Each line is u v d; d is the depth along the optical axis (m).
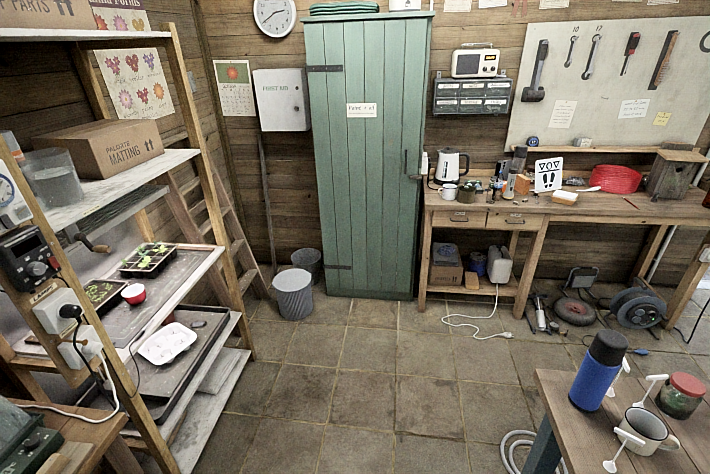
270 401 1.926
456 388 1.960
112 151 1.204
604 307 2.477
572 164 2.316
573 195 2.000
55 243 0.882
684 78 1.973
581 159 2.293
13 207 0.753
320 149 2.100
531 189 2.185
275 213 2.840
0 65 1.147
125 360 1.130
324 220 2.343
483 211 2.037
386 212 2.247
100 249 0.955
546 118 2.177
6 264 0.753
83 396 1.445
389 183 2.145
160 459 1.343
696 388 0.916
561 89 2.087
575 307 2.413
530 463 1.245
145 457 1.579
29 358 1.168
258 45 2.228
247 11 2.141
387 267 2.461
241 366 2.007
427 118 2.303
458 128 2.307
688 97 2.015
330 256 2.485
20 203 0.766
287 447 1.705
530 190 2.170
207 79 2.341
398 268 2.452
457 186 2.278
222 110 2.470
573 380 1.075
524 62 2.045
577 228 2.534
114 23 1.581
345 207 2.272
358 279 2.553
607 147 2.127
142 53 1.754
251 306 2.627
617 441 0.912
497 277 2.459
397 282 2.515
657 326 2.302
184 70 1.365
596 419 0.965
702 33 1.863
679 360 2.073
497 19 1.980
